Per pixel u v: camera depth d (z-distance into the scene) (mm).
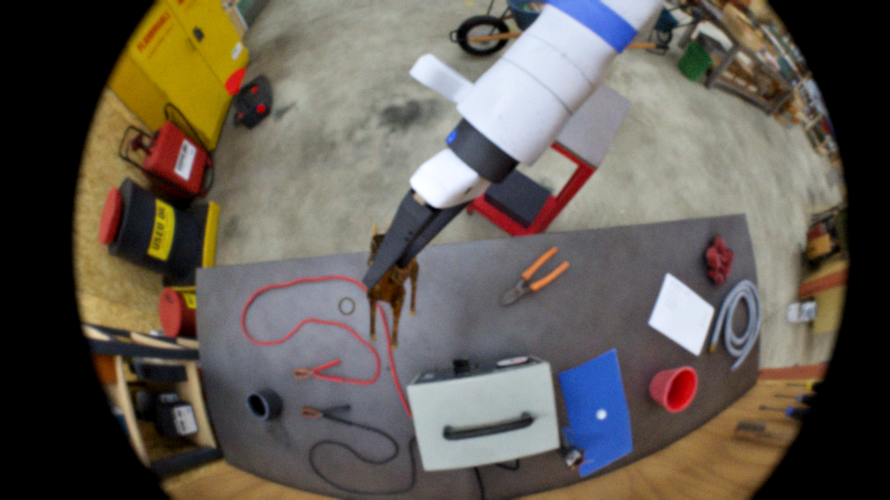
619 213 1659
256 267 661
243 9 1989
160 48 721
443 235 1619
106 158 665
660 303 637
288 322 629
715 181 1744
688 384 521
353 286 654
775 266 1566
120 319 806
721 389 568
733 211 1685
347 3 2232
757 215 1685
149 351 398
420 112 1820
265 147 1776
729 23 1195
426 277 661
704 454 385
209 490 289
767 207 1712
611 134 717
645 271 664
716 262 612
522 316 640
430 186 203
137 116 934
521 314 641
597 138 712
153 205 1006
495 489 532
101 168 626
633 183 1712
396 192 1680
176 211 1276
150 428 408
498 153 212
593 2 141
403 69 1927
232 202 1673
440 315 640
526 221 1387
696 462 373
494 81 191
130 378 730
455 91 211
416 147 1754
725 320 624
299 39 2094
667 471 410
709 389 573
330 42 2048
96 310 555
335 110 1838
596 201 1676
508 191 1412
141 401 374
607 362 608
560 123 202
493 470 548
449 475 544
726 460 293
